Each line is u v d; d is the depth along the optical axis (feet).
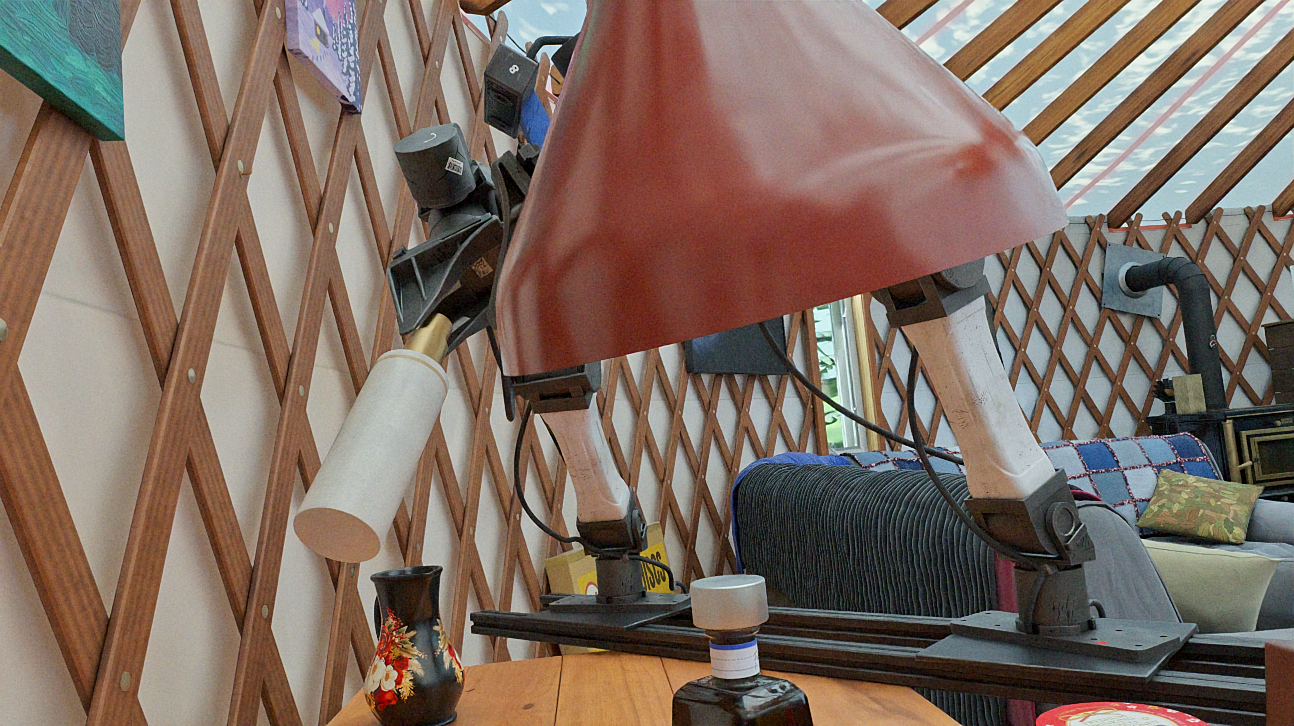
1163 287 19.646
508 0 7.553
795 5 0.621
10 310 1.953
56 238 2.168
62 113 2.244
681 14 0.626
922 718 2.489
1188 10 13.626
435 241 2.352
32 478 2.045
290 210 4.287
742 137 0.563
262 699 3.364
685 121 0.583
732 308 0.538
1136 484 12.500
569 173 0.632
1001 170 0.580
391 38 6.076
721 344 12.426
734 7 0.618
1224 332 19.947
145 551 2.490
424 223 6.099
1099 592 4.808
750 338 13.162
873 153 0.549
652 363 10.930
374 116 5.635
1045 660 2.526
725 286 0.539
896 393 16.645
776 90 0.577
